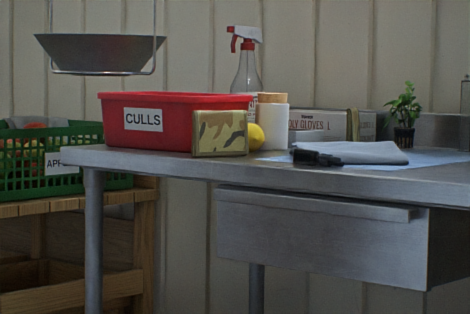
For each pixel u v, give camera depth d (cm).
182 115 229.7
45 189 295.9
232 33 275.8
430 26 263.1
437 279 191.2
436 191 182.5
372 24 275.1
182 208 318.9
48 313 301.0
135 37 264.5
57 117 341.3
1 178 288.1
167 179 324.1
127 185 319.3
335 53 281.3
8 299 283.1
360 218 196.2
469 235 199.1
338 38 280.4
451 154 237.8
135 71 273.8
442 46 261.3
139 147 238.4
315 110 275.2
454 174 194.5
